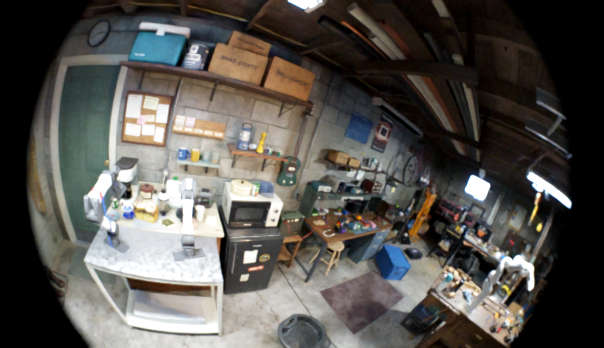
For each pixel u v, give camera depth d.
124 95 0.939
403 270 2.368
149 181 1.326
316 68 1.737
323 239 1.910
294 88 1.365
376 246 2.743
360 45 0.706
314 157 2.182
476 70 0.365
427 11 0.509
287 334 1.294
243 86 1.214
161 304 0.923
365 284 2.248
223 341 1.020
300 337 1.282
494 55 0.445
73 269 0.582
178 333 0.891
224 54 1.014
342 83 1.966
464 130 1.079
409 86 0.920
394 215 3.059
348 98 2.093
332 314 1.653
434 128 1.492
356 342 1.286
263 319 1.404
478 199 3.701
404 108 2.434
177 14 0.952
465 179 4.118
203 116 1.404
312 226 2.088
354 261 2.731
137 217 0.960
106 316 0.539
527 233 1.903
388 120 2.636
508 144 1.108
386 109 1.603
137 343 0.547
